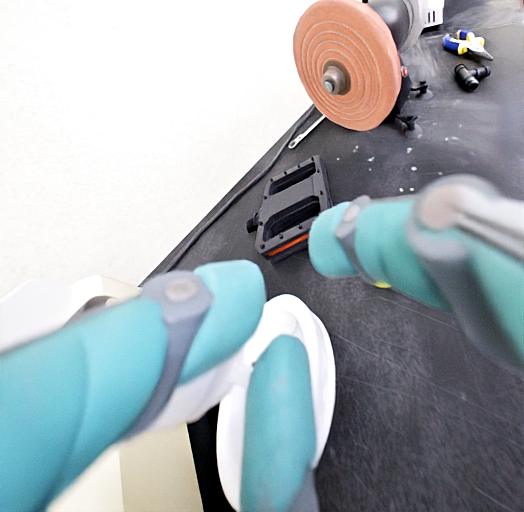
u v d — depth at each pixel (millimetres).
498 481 83
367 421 106
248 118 339
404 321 129
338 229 57
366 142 283
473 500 82
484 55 314
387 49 151
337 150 294
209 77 285
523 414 91
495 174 179
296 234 178
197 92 274
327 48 188
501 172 179
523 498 78
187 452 94
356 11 149
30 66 171
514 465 84
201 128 282
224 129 308
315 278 170
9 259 171
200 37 271
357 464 97
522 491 79
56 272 191
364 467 96
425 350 117
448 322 122
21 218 174
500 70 292
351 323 139
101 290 133
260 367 52
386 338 127
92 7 195
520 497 79
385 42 152
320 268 63
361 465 97
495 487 82
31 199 177
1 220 166
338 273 60
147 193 240
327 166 275
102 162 209
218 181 307
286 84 399
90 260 208
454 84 309
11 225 170
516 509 77
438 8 495
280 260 195
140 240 239
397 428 101
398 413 104
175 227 267
